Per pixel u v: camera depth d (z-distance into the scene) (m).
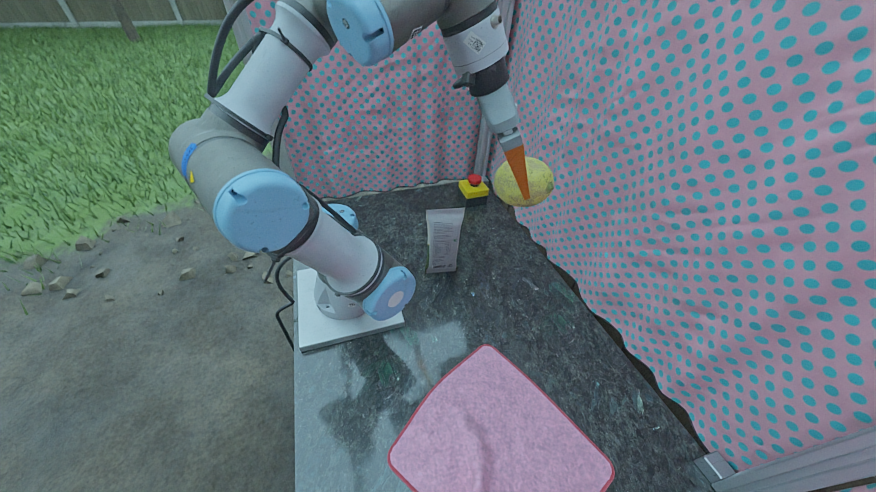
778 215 0.363
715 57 0.392
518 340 0.621
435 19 0.301
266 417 1.332
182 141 0.311
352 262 0.400
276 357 1.528
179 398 1.373
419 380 0.559
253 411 1.347
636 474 0.465
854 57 0.295
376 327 0.615
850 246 0.313
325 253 0.359
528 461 0.471
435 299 0.689
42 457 1.207
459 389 0.546
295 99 0.758
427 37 0.751
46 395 1.339
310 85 0.738
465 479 0.453
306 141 0.830
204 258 1.945
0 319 1.591
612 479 0.458
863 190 0.305
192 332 1.609
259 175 0.257
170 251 1.963
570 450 0.483
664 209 0.482
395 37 0.274
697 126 0.418
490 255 0.794
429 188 1.011
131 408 1.332
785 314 0.373
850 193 0.313
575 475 0.460
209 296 1.756
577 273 0.723
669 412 0.530
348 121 0.830
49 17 6.620
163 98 3.919
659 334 0.541
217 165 0.270
